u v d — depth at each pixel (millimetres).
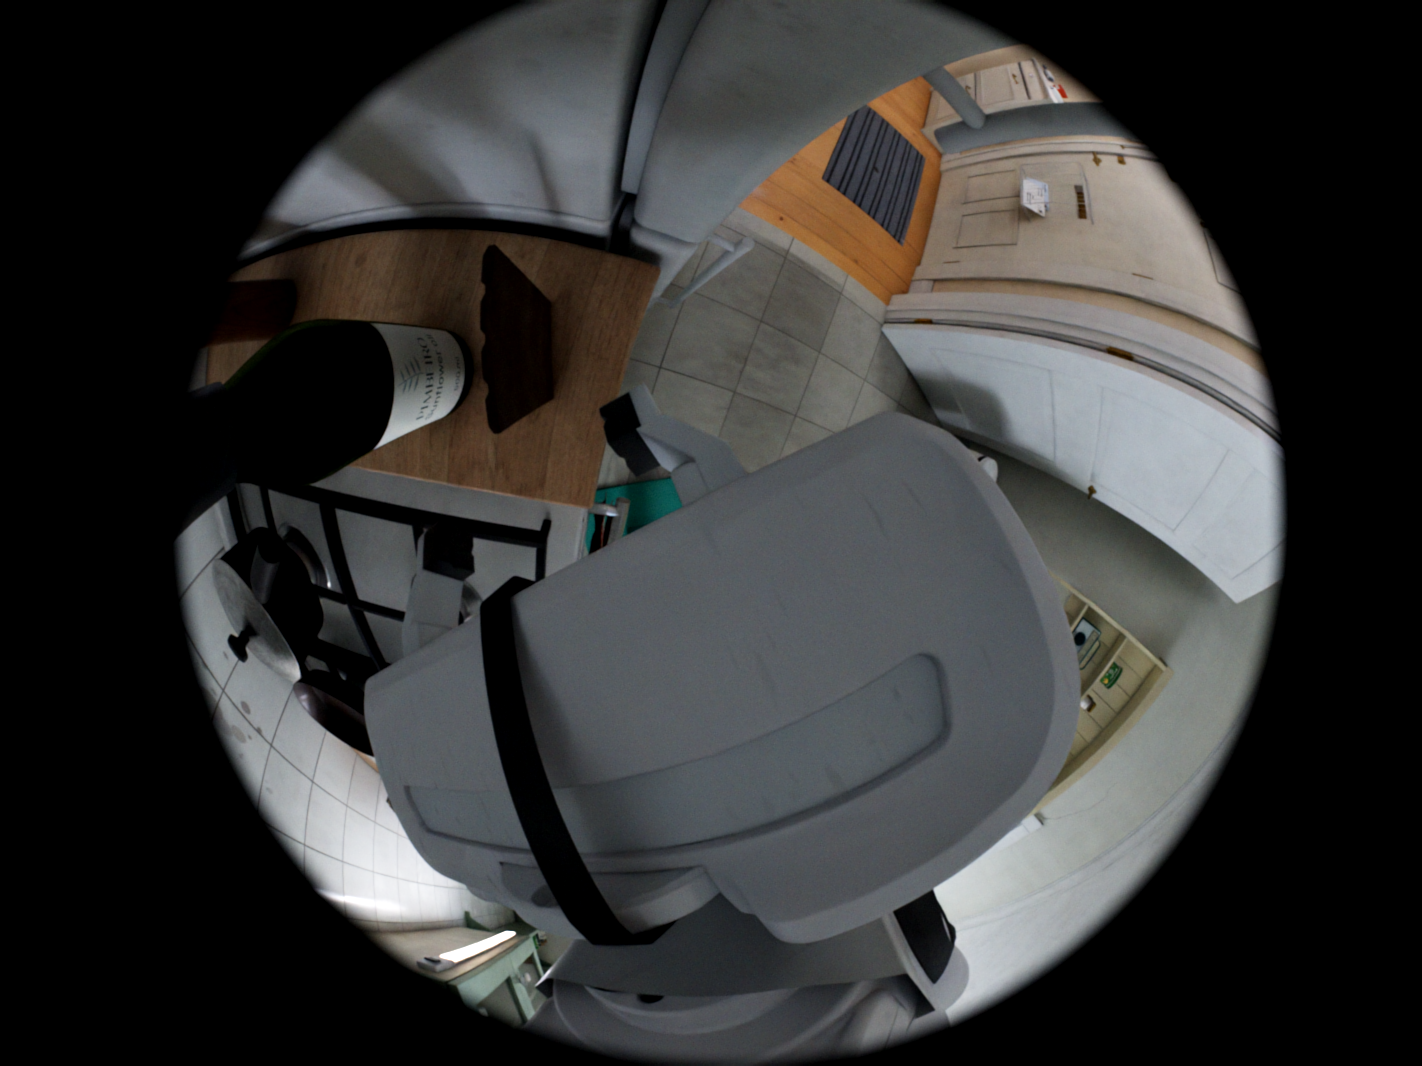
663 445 69
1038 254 529
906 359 1290
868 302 1125
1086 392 518
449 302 125
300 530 127
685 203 100
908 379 1397
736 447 1244
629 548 50
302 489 104
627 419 73
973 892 557
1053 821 488
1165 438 278
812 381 1223
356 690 182
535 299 120
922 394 1479
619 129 51
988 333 735
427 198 60
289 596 86
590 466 222
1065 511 1054
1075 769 511
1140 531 622
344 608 187
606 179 83
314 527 140
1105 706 569
